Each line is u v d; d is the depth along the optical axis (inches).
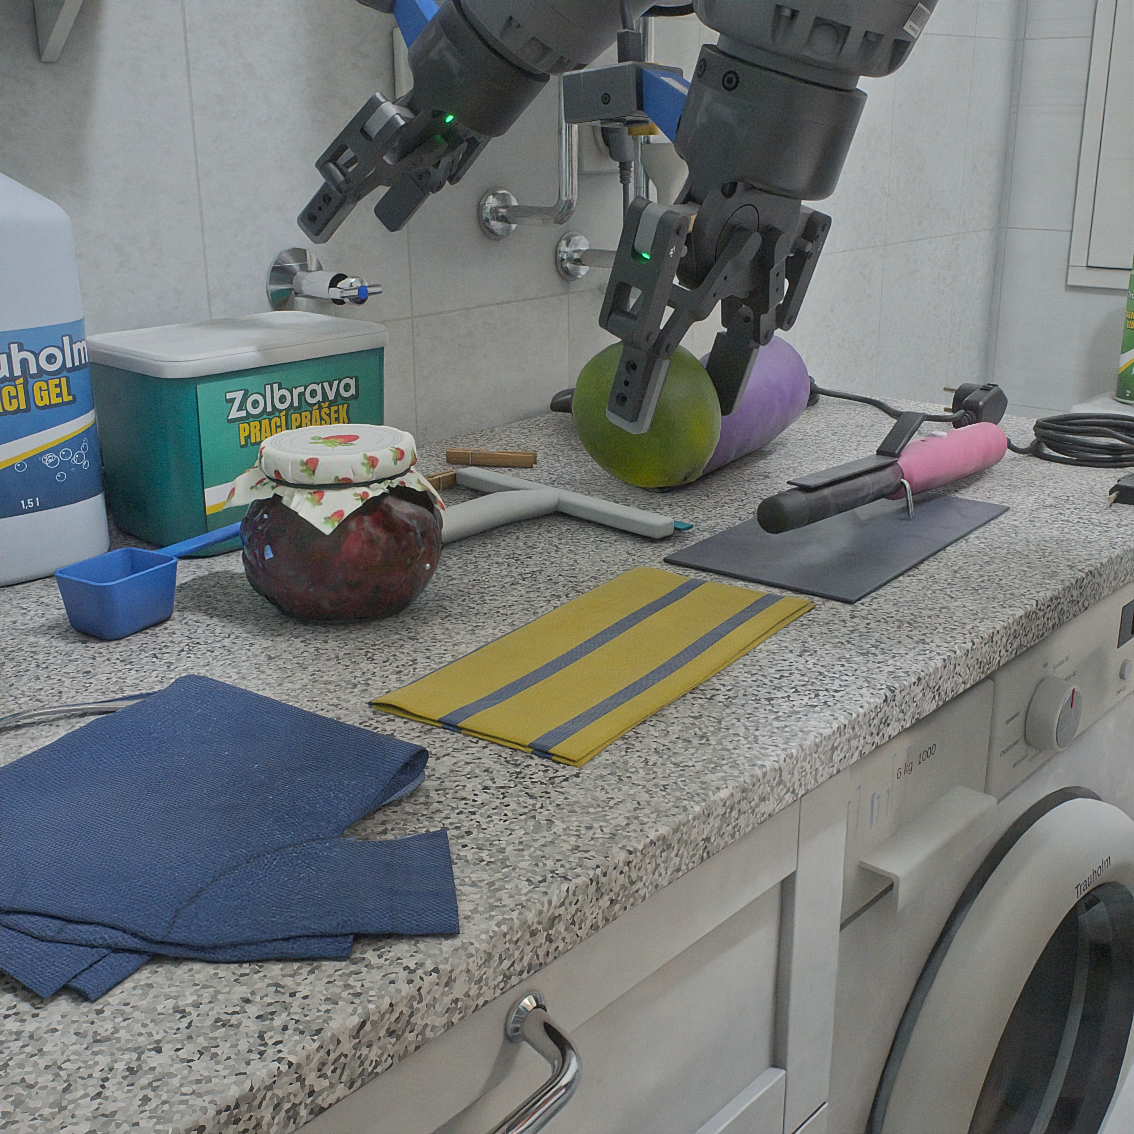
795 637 28.91
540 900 19.43
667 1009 24.00
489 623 29.84
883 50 21.83
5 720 24.77
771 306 25.64
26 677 27.21
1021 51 74.01
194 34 38.07
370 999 17.30
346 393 35.98
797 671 27.17
